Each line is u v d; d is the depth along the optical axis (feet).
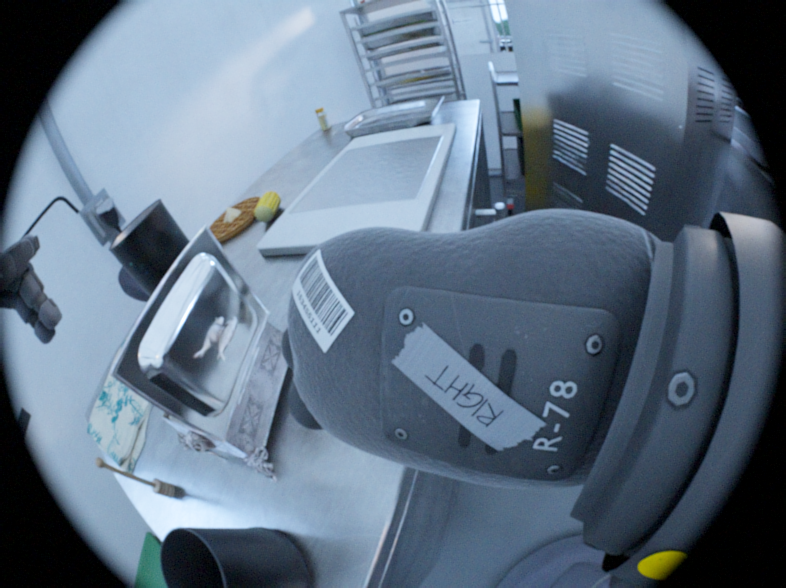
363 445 0.210
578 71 1.768
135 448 0.865
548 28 1.714
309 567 0.513
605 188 2.255
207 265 0.607
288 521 0.620
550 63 2.027
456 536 2.431
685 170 1.320
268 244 1.544
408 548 0.776
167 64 1.641
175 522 0.618
